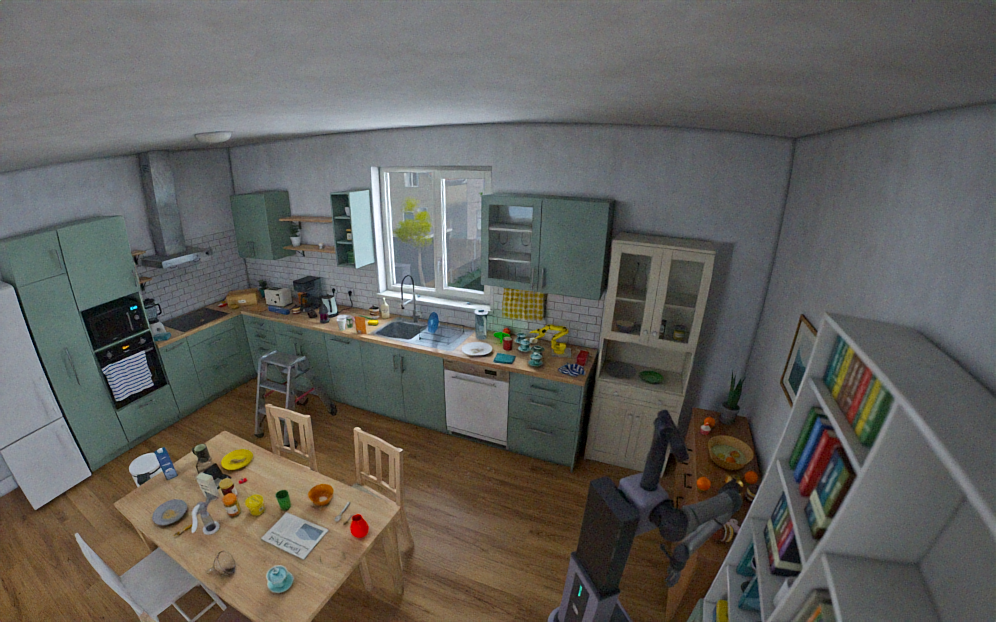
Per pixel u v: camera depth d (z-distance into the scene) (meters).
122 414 3.263
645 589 2.363
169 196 3.666
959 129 0.784
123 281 3.127
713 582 1.637
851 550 0.804
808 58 0.775
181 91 1.202
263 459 2.389
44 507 2.569
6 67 0.540
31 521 2.405
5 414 2.256
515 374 3.256
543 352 3.477
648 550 2.644
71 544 2.317
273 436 2.807
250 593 1.559
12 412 2.309
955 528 0.645
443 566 2.559
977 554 0.552
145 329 3.429
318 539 1.862
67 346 2.733
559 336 3.378
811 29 0.604
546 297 3.551
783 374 2.165
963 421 0.556
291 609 1.515
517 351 3.492
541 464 3.508
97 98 1.030
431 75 1.359
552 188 3.184
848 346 1.016
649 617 2.182
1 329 2.191
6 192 2.383
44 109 0.966
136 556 2.358
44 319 2.528
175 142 2.961
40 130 1.263
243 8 0.615
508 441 3.543
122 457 3.291
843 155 1.626
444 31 0.866
